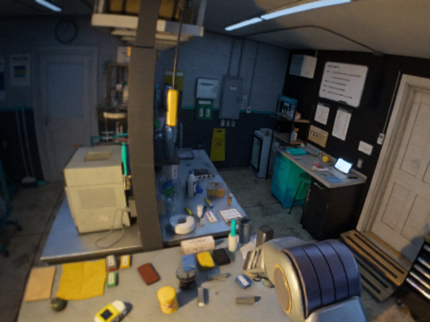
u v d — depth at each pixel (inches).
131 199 45.53
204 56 133.24
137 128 36.86
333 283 11.55
